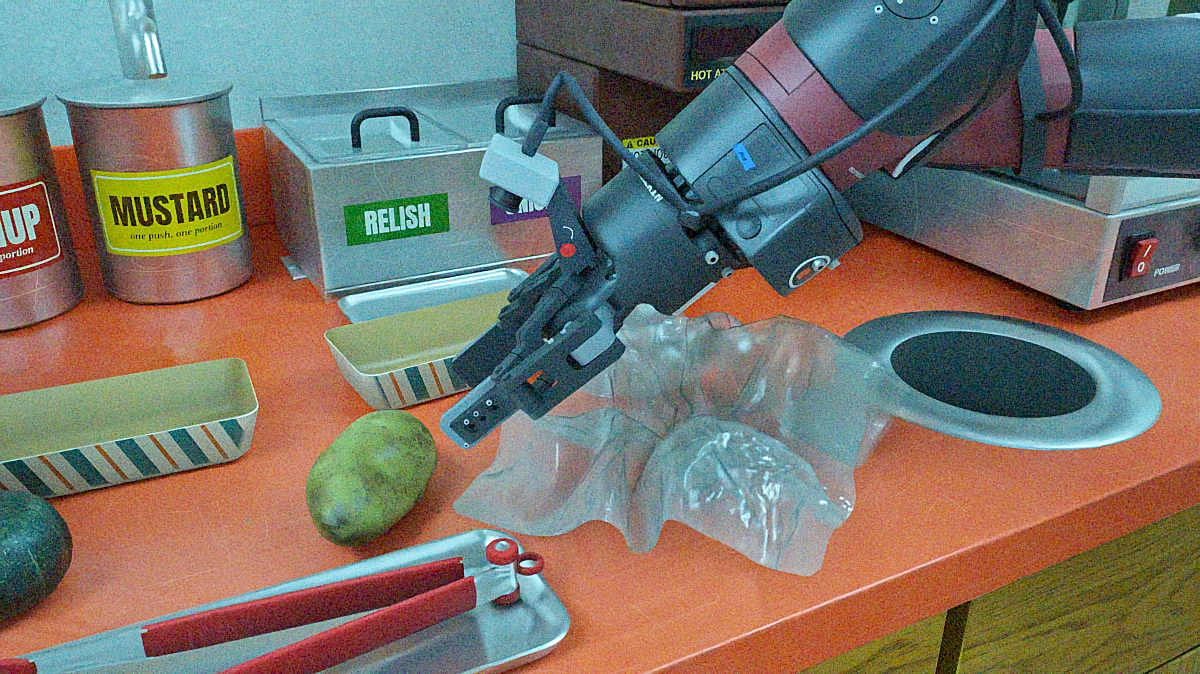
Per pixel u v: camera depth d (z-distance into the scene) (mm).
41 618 473
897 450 624
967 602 575
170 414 643
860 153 455
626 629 470
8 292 762
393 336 724
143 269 810
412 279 861
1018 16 432
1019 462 612
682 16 779
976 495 578
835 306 840
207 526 542
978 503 571
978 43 431
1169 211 796
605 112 941
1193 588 710
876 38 429
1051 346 766
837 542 535
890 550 529
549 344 460
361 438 538
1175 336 790
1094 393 708
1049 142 560
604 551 526
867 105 437
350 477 511
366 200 815
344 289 835
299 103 945
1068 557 586
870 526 549
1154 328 804
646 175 449
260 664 410
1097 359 745
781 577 507
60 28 882
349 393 687
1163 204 792
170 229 800
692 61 794
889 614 518
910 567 516
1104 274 787
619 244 471
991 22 415
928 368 805
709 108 463
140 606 482
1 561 451
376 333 717
